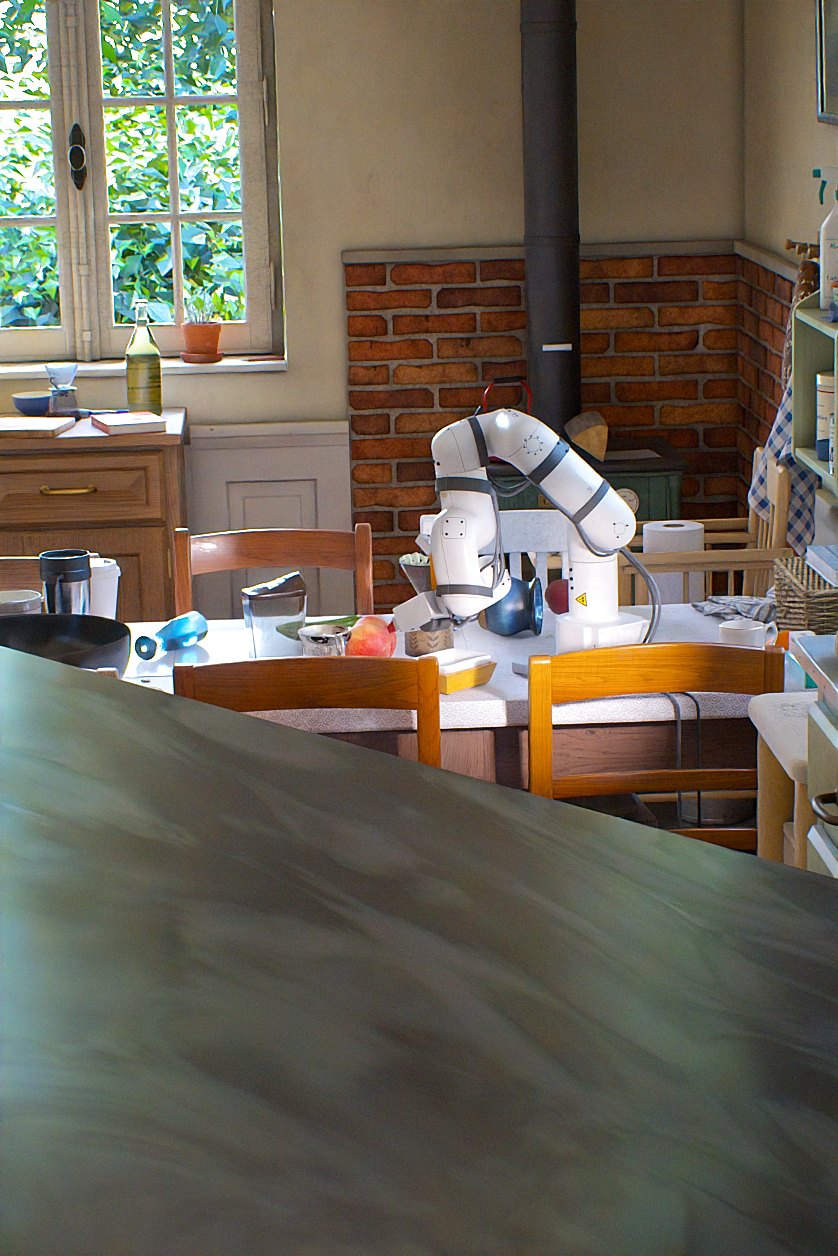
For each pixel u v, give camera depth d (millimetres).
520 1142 224
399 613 4690
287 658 4398
